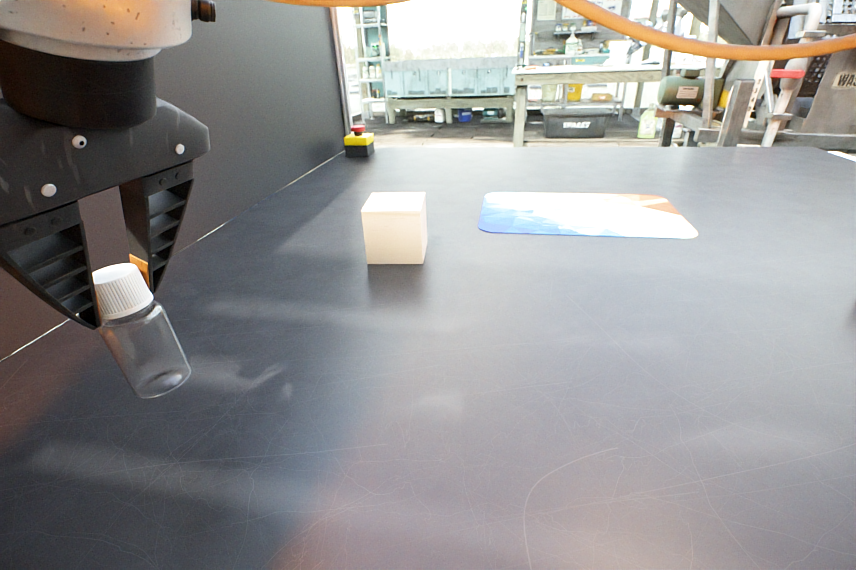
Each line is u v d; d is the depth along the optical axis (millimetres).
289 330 476
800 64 1473
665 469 305
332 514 285
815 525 267
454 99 6677
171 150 239
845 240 627
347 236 712
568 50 6343
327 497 296
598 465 310
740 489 290
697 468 305
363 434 343
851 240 626
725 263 578
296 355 436
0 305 443
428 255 635
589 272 570
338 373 409
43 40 159
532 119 6901
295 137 1028
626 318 472
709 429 335
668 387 377
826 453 312
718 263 578
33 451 340
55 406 384
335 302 526
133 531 279
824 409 348
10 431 360
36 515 292
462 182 970
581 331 454
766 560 250
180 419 365
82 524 285
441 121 6959
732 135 1605
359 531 274
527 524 274
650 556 254
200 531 278
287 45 970
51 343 471
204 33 712
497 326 468
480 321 478
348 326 479
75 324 503
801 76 1473
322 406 372
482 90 6528
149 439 347
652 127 3876
